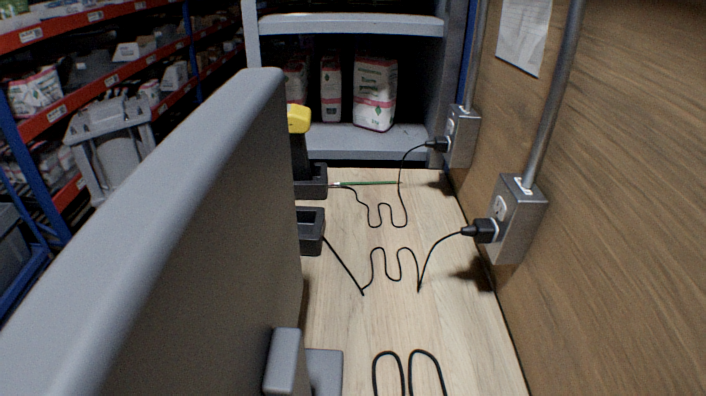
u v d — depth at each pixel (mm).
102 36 2286
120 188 129
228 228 167
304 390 290
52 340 69
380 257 605
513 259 439
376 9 922
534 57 396
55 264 92
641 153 227
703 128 161
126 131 1442
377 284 554
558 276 353
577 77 312
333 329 484
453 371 420
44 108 1447
